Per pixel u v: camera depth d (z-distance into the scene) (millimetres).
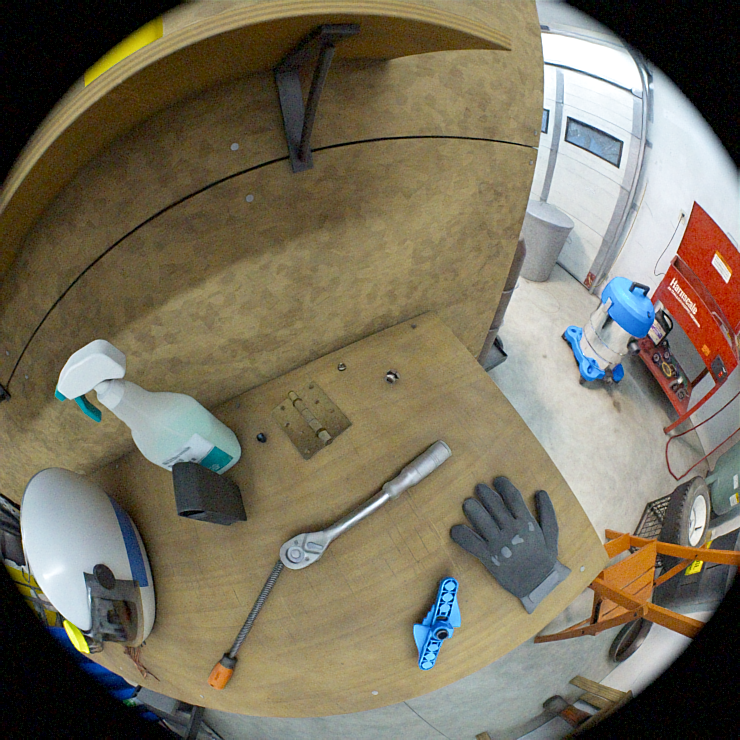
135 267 197
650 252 1092
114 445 342
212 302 290
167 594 227
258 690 143
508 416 379
